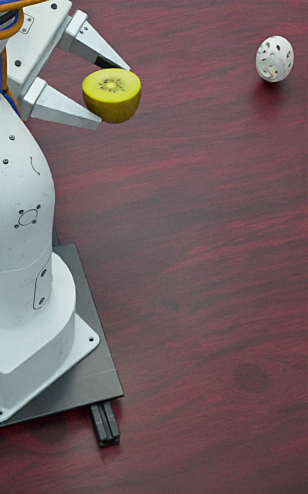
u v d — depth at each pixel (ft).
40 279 3.128
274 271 3.869
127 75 3.371
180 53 4.447
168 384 3.577
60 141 4.129
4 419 3.353
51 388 3.438
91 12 4.541
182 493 3.365
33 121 4.175
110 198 3.994
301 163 4.165
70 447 3.422
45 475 3.362
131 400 3.533
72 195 3.988
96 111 3.303
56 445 3.422
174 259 3.863
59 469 3.377
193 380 3.593
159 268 3.836
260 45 4.511
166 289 3.788
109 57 3.400
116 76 3.367
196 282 3.815
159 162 4.110
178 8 4.597
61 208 3.950
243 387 3.593
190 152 4.151
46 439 3.431
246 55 4.471
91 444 3.434
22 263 2.996
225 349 3.670
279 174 4.125
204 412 3.530
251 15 4.609
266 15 4.617
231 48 4.487
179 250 3.887
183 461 3.426
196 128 4.222
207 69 4.408
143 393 3.551
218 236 3.936
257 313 3.762
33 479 3.352
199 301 3.771
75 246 3.755
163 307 3.745
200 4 4.622
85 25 3.414
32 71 3.283
